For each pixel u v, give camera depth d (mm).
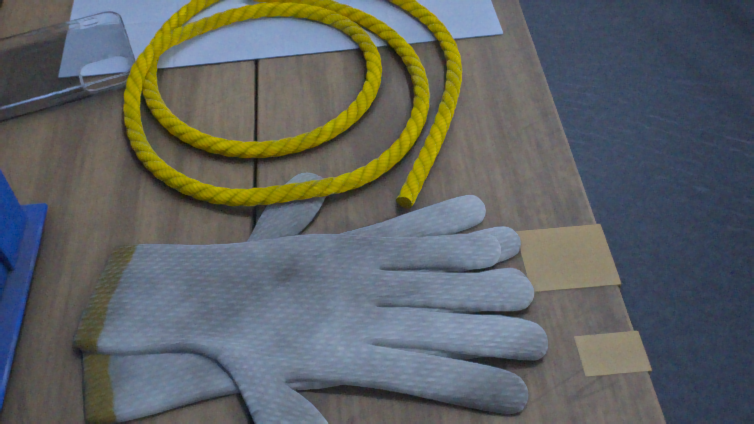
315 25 560
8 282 410
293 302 398
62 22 573
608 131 1696
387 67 531
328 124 481
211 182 468
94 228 448
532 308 405
